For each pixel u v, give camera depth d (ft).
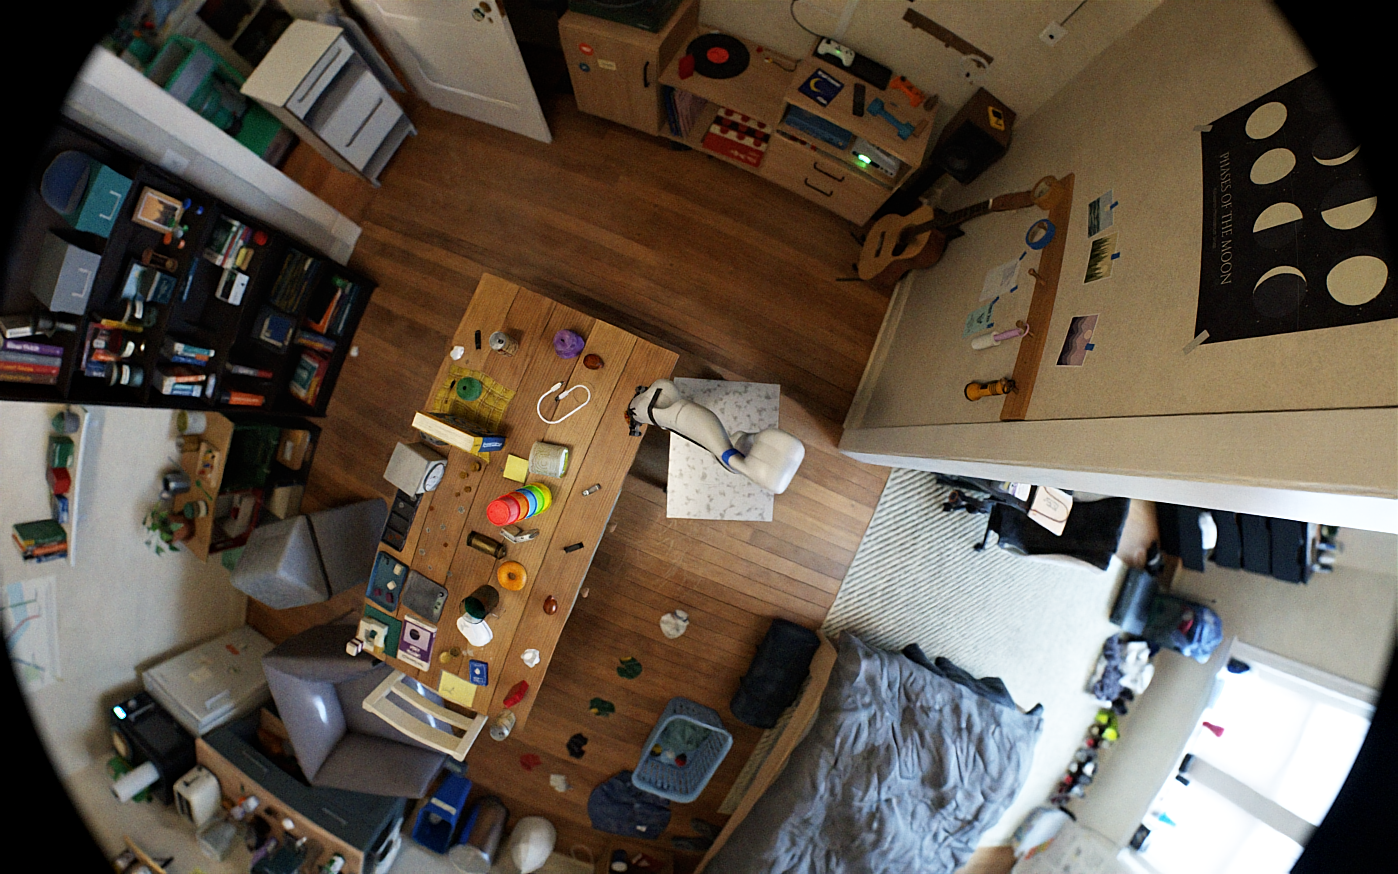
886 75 4.957
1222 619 6.518
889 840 5.221
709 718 6.878
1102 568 5.026
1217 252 1.731
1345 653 3.332
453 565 4.628
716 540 7.294
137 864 2.093
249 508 5.465
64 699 2.384
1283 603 5.118
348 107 4.941
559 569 4.722
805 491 7.391
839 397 7.412
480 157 6.871
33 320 1.548
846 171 5.727
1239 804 4.165
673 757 7.169
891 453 5.520
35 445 2.079
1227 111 1.584
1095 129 3.154
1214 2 1.487
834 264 7.376
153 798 3.147
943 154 5.064
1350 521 0.890
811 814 5.428
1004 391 3.540
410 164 6.759
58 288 1.684
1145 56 2.414
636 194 7.104
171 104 2.397
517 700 4.340
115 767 2.708
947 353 5.109
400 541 4.561
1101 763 7.844
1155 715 7.155
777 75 5.540
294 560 4.404
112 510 3.362
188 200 2.826
